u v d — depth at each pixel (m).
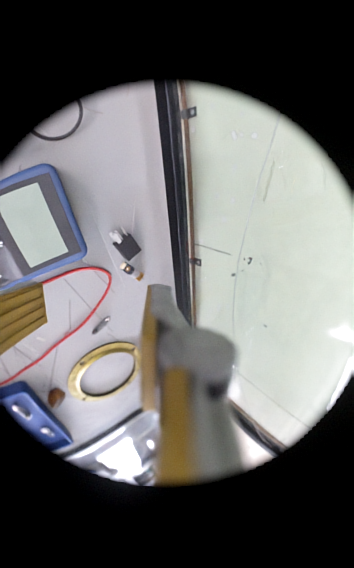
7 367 0.185
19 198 0.118
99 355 0.255
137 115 0.170
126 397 0.339
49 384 0.228
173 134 0.132
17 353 0.188
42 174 0.121
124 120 0.165
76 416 0.280
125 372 0.309
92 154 0.163
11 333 0.070
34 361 0.204
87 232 0.190
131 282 0.247
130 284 0.248
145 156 0.194
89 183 0.172
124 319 0.264
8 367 0.186
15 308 0.073
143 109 0.170
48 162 0.144
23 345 0.190
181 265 0.192
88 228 0.189
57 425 0.236
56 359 0.222
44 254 0.143
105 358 0.271
